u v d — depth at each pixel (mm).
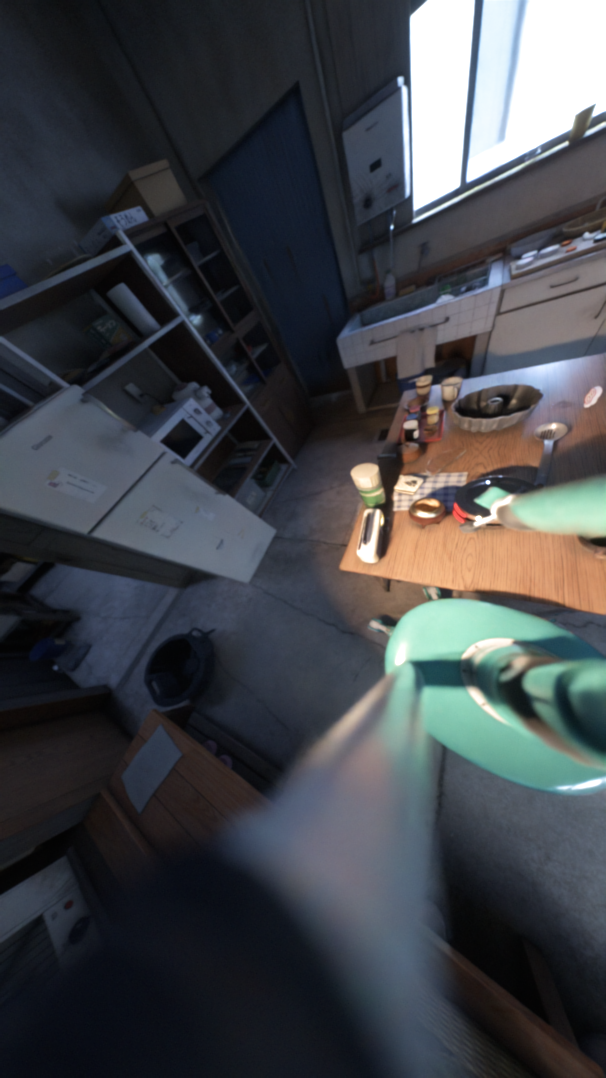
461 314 1513
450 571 684
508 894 722
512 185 1320
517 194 1342
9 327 974
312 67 1165
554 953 650
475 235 1511
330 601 1451
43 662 2006
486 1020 524
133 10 1148
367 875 56
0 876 868
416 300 1821
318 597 1494
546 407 878
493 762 382
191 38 1174
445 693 447
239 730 1240
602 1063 540
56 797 995
